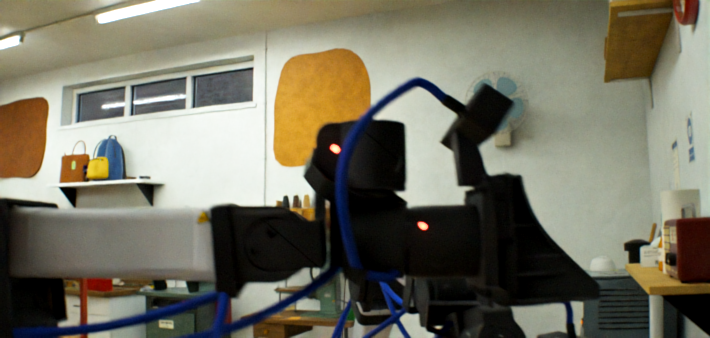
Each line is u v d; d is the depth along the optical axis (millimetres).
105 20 3819
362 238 444
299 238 433
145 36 4420
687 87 1940
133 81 4973
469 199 489
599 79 3470
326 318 3505
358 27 4098
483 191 445
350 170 454
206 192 4422
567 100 3530
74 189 4925
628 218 3329
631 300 2244
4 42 4249
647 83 3140
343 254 443
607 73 2932
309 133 4145
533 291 458
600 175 3414
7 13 3786
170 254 447
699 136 1788
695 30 1709
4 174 5298
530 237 463
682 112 2082
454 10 3854
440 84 3839
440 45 3866
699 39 1663
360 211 459
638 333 2221
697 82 1757
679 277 1266
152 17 4032
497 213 439
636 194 3325
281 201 4151
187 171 4507
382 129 454
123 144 4780
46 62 4966
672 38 2163
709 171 1663
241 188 4311
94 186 4775
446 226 446
